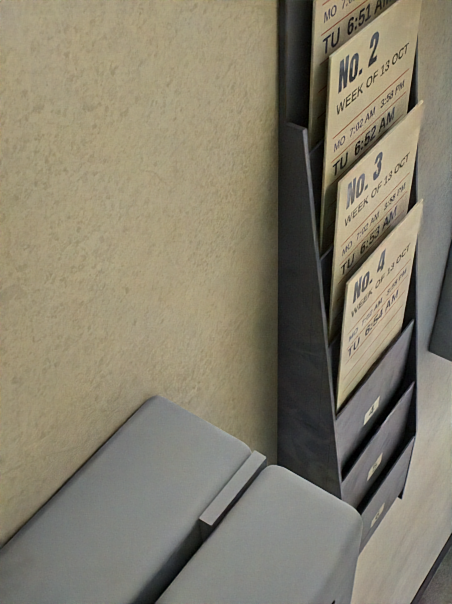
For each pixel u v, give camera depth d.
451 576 1.788
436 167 0.575
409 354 0.563
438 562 1.757
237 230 0.365
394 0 0.379
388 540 1.084
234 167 0.340
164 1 0.259
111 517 0.314
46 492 0.322
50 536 0.310
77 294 0.285
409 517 1.156
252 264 0.392
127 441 0.339
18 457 0.296
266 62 0.326
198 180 0.320
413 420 0.607
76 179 0.260
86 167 0.261
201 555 0.302
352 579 0.338
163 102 0.281
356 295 0.430
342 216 0.390
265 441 0.513
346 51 0.340
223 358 0.409
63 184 0.255
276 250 0.408
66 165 0.253
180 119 0.293
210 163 0.323
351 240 0.414
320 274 0.404
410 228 0.461
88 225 0.274
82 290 0.287
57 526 0.313
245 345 0.425
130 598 0.293
